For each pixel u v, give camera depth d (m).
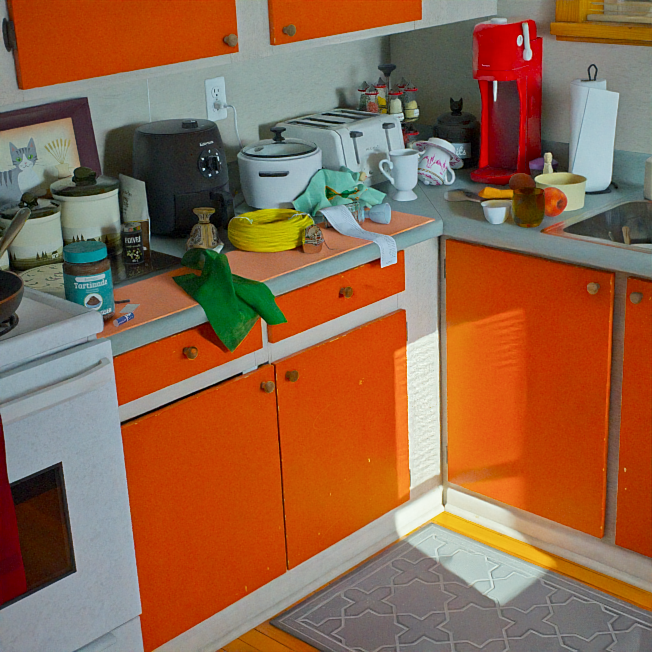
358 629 2.820
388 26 3.107
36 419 2.176
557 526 3.097
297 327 2.751
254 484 2.758
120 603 2.421
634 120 3.221
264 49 2.813
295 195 3.089
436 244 3.095
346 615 2.875
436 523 3.272
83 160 2.957
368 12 3.014
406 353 3.068
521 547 3.138
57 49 2.389
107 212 2.793
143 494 2.516
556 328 2.897
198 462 2.613
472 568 3.044
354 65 3.634
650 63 3.142
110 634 2.418
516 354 3.006
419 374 3.160
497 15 3.428
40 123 2.871
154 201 2.918
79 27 2.415
